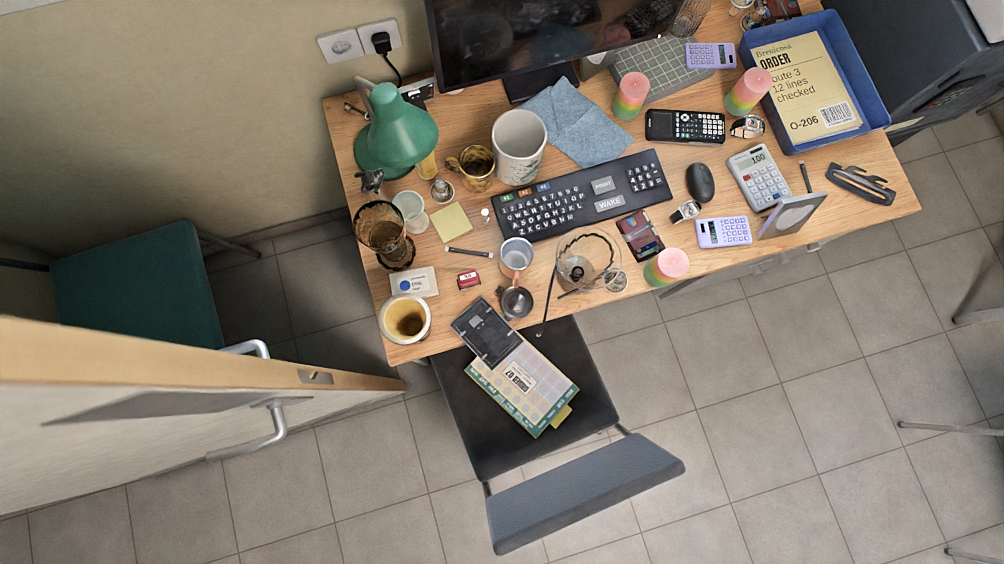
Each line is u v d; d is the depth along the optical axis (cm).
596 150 122.9
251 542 173.1
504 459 135.6
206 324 142.1
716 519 176.1
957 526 176.4
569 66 126.4
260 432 140.4
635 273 117.4
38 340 33.3
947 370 187.4
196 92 111.8
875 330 190.1
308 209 182.7
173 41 97.3
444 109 125.4
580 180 120.0
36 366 32.5
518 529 96.2
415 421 181.7
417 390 183.9
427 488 177.2
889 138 172.3
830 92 126.7
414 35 114.4
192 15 93.0
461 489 177.2
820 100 126.2
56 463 69.7
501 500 113.0
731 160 121.3
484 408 138.2
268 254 193.7
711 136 122.8
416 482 177.5
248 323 188.3
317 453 179.2
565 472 114.2
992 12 109.1
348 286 191.5
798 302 192.0
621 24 103.8
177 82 107.4
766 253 118.8
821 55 128.7
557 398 136.6
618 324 189.6
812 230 120.0
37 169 120.8
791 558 173.8
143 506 175.0
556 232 118.0
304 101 125.2
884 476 179.6
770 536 175.2
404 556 172.7
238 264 192.8
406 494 176.7
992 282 194.4
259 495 176.1
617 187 120.0
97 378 37.3
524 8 91.2
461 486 177.4
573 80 125.6
